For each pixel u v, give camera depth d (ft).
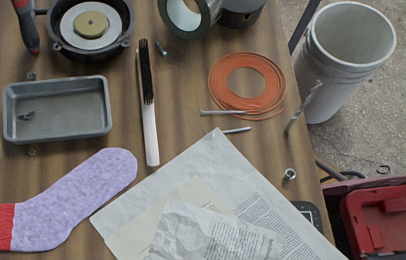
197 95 2.499
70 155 2.372
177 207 2.242
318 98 5.126
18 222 2.214
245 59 2.576
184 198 2.262
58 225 2.194
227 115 2.450
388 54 4.525
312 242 2.172
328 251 2.153
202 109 2.465
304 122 2.428
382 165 5.407
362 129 5.612
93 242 2.197
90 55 2.479
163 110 2.466
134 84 2.530
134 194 2.281
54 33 2.642
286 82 2.523
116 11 2.700
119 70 2.566
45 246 2.167
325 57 4.590
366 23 4.894
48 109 2.462
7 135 2.310
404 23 6.207
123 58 2.596
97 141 2.401
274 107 2.457
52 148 2.389
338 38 5.234
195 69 2.562
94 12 2.588
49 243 2.172
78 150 2.383
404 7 6.310
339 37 5.217
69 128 2.417
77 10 2.622
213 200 2.255
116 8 2.692
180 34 2.618
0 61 2.599
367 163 5.441
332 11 4.859
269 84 2.512
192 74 2.550
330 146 5.531
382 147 5.517
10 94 2.456
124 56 2.601
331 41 5.301
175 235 2.187
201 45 2.623
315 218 2.219
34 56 2.609
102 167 2.317
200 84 2.525
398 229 3.921
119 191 2.282
